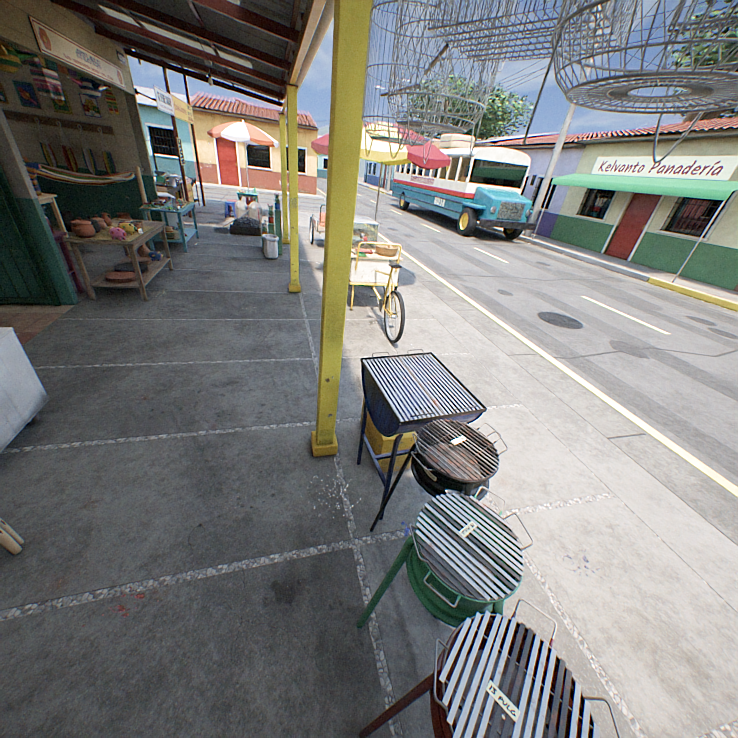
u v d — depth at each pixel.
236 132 9.275
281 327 4.132
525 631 0.928
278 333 3.983
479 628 0.938
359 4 1.114
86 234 3.823
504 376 3.700
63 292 3.917
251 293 5.010
